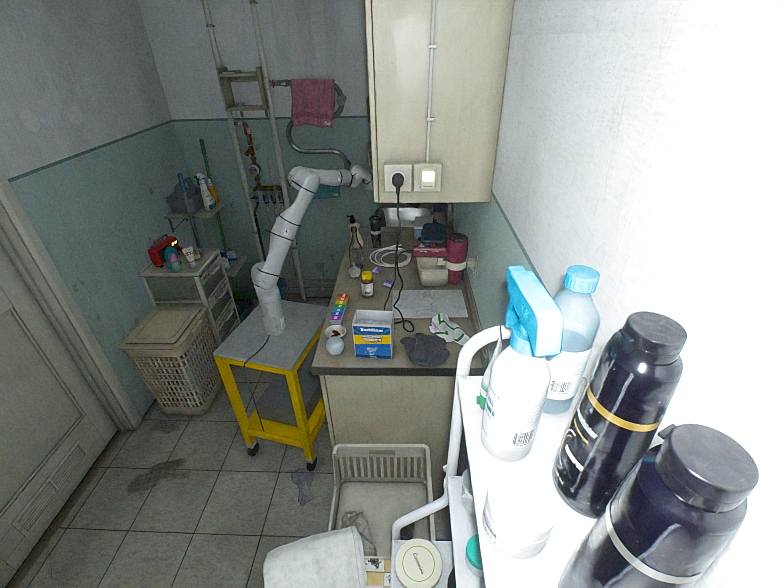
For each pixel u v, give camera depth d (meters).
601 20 0.538
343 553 0.797
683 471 0.202
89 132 1.857
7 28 1.454
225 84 2.329
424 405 1.433
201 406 2.219
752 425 0.301
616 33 0.499
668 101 0.400
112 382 1.995
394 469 1.553
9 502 1.552
